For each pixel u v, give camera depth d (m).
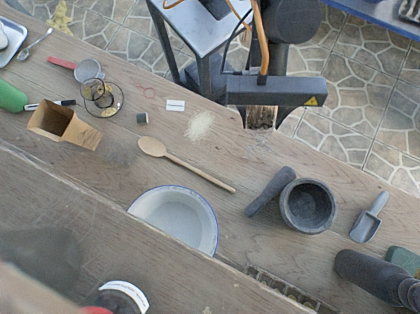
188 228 0.721
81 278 0.374
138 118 0.754
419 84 1.762
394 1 1.618
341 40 1.832
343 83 1.767
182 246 0.381
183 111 0.790
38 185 0.401
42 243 0.384
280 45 0.388
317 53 1.814
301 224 0.688
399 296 0.468
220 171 0.753
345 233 0.716
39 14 1.892
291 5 0.310
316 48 1.821
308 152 0.762
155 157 0.763
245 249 0.710
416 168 1.648
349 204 0.732
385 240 0.712
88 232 0.386
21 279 0.127
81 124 0.653
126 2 1.907
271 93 0.336
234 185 0.745
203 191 0.742
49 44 0.839
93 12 1.892
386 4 1.614
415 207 0.729
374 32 1.843
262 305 0.365
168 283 0.372
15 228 0.388
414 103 1.735
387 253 0.687
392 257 0.667
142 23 1.871
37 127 0.637
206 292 0.369
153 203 0.710
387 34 1.839
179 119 0.785
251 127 0.504
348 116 1.720
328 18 1.868
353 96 1.748
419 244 0.709
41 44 0.839
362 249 0.708
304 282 0.692
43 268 0.377
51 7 1.903
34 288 0.126
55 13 1.708
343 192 0.739
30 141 0.775
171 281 0.372
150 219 0.727
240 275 0.373
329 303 0.682
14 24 0.834
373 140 1.687
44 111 0.643
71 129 0.623
